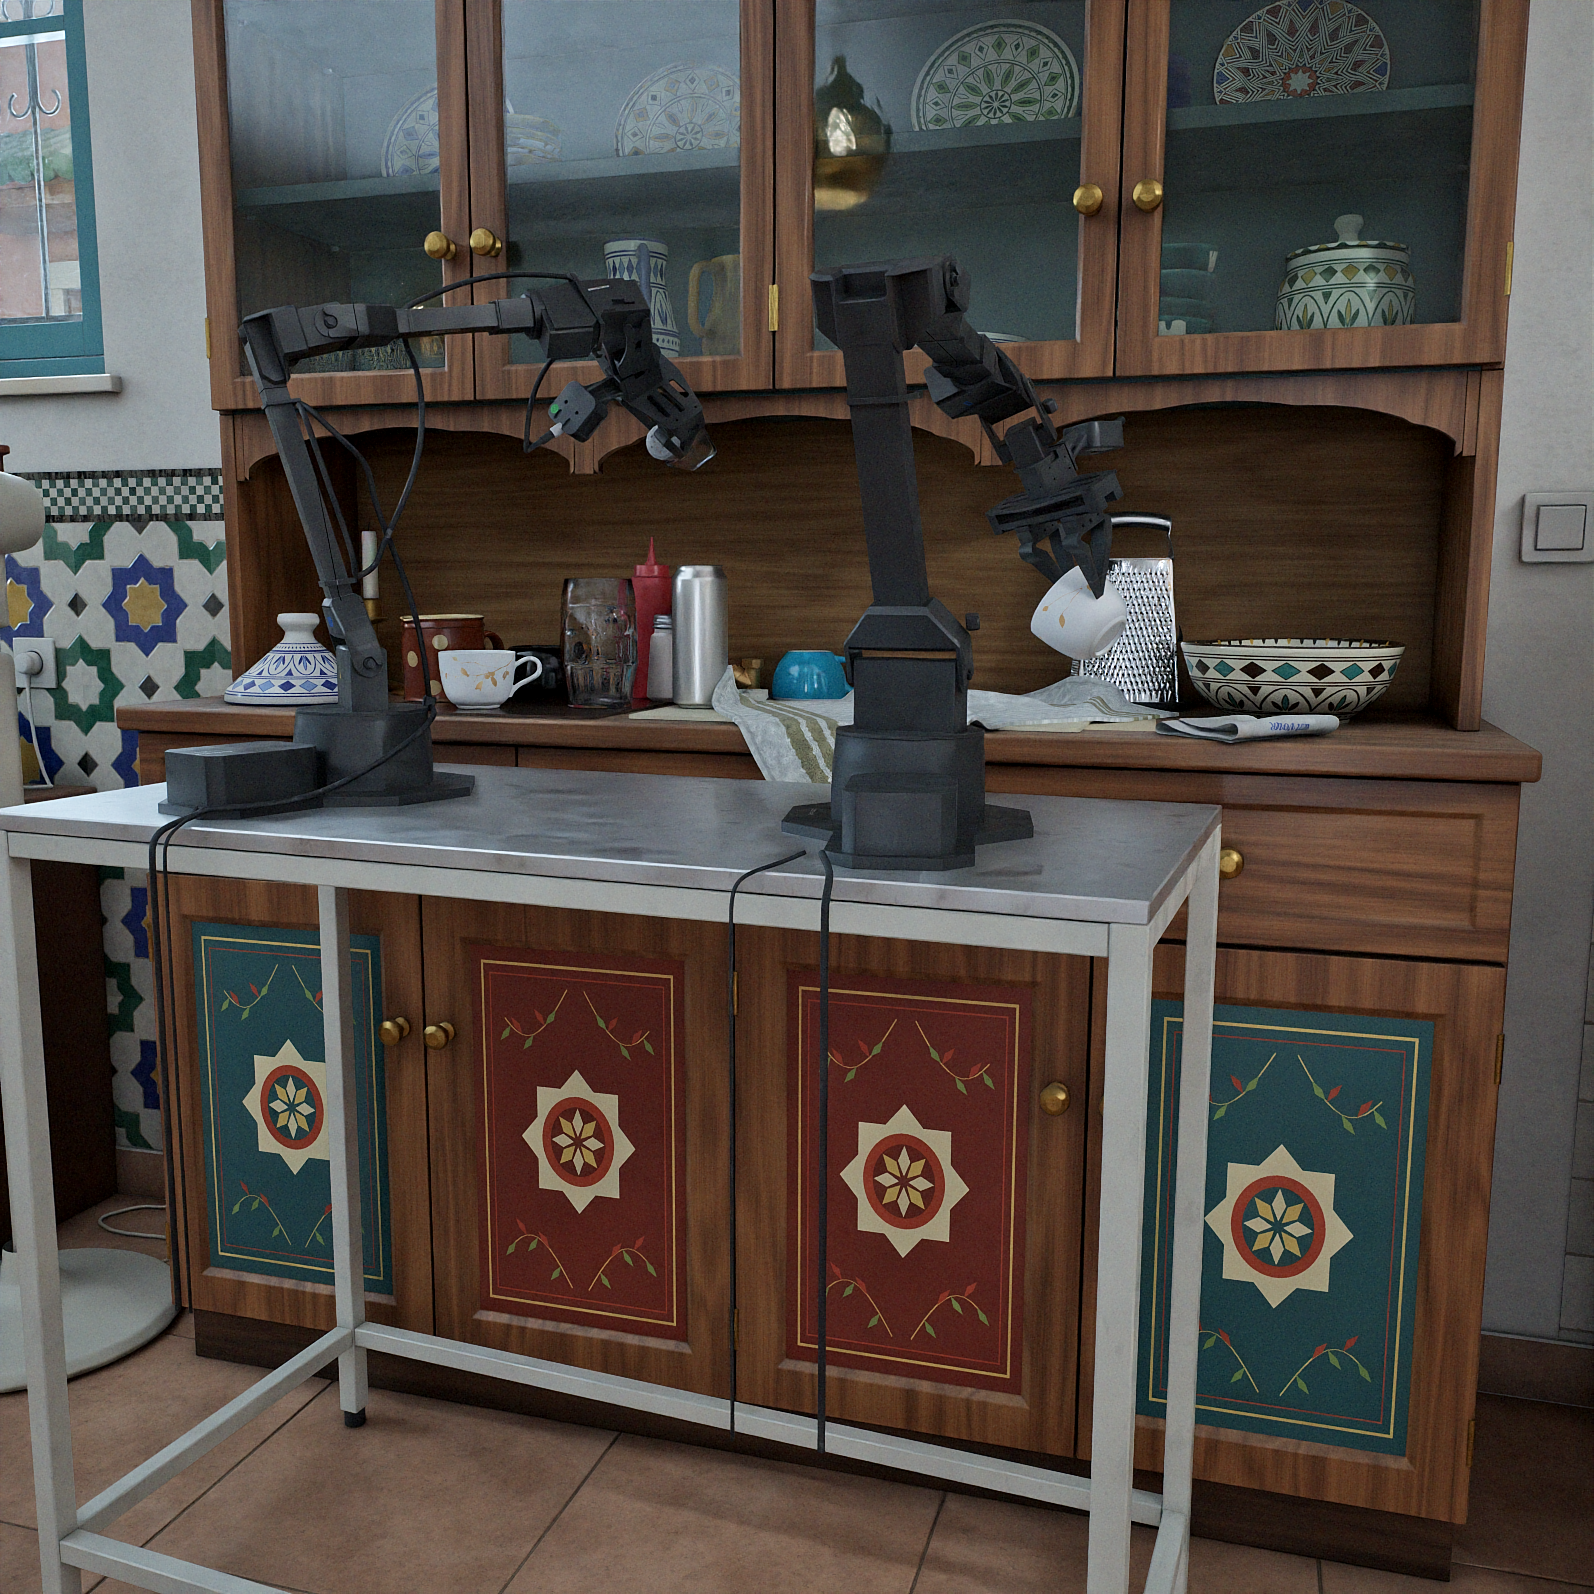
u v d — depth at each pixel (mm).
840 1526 1653
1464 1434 1505
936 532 1983
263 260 1997
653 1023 1715
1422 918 1454
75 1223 2431
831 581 2034
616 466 2102
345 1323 1823
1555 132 1723
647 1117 1734
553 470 2131
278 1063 1877
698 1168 1716
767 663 2077
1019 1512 1679
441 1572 1576
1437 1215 1483
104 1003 2500
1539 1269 1898
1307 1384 1551
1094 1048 1562
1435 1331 1499
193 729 1812
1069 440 1468
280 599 2065
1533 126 1728
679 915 1084
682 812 1328
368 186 1864
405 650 1875
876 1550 1612
